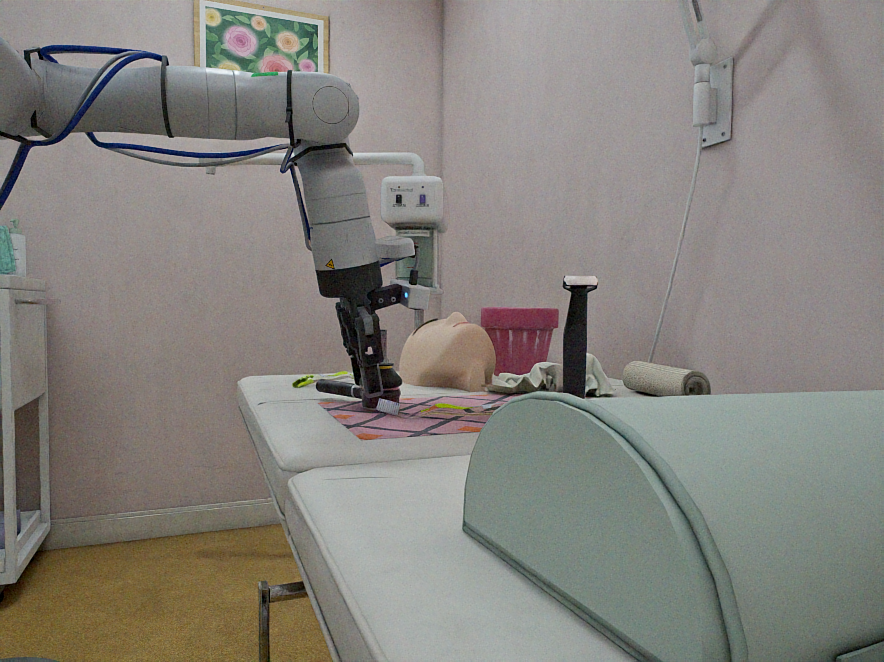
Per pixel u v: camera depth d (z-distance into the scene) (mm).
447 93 2332
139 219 2028
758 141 1043
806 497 235
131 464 2052
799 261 974
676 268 1224
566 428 265
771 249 1021
